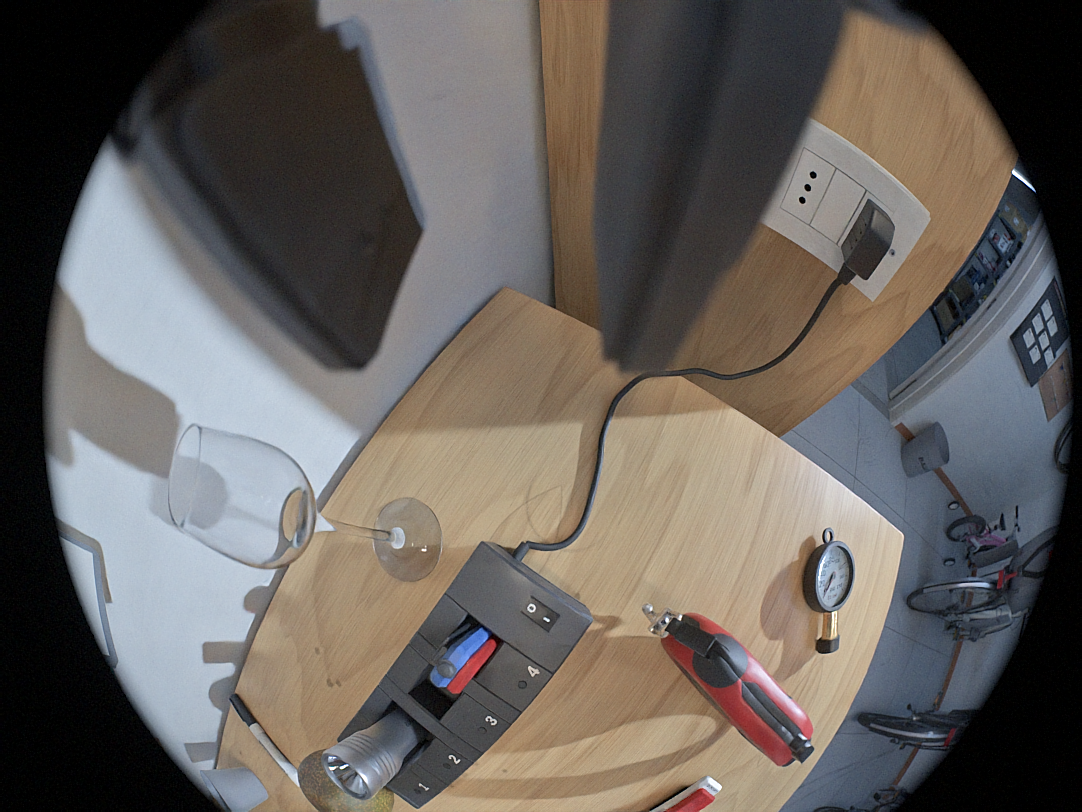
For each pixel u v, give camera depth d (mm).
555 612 138
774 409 312
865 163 69
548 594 143
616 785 99
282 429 160
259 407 136
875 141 65
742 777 81
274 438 155
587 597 176
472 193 220
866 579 146
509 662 126
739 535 187
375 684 138
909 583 643
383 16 59
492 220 260
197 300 71
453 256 244
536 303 291
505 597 143
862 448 1055
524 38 140
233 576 126
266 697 99
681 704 132
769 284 212
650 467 215
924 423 866
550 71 163
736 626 155
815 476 199
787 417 305
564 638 132
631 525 197
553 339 270
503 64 149
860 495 950
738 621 157
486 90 159
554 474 216
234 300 95
